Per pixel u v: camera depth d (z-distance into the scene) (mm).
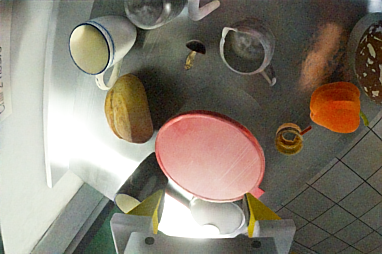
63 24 383
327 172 1504
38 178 663
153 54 453
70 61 482
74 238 1588
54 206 915
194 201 518
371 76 235
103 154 682
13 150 469
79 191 1167
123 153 646
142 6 317
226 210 481
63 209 1048
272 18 344
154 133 566
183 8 362
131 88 455
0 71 313
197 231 741
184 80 464
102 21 351
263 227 157
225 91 448
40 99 488
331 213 1688
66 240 1399
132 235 151
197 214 509
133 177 468
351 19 293
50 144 592
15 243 659
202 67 436
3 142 418
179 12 354
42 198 757
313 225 1828
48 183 726
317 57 350
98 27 337
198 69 441
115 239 166
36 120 514
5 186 489
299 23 332
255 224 164
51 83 458
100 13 436
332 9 298
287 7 325
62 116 583
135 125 470
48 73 436
